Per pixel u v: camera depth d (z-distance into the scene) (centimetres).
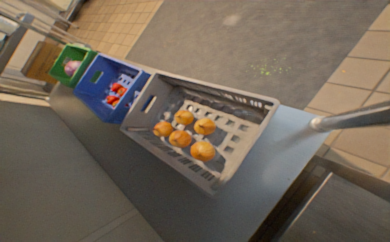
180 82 44.4
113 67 70.1
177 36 97.2
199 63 82.5
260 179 33.9
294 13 65.2
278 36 65.8
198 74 80.9
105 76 69.9
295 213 34.3
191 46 89.0
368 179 22.7
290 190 49.9
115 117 48.6
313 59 57.0
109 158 59.7
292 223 33.0
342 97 50.3
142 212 45.9
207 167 38.7
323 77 54.0
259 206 32.6
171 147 44.0
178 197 41.8
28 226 34.6
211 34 84.3
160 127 42.5
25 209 37.8
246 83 66.7
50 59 114.6
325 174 33.8
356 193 29.8
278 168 32.9
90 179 56.5
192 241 37.0
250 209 33.2
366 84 48.4
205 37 85.8
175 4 107.8
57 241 34.0
